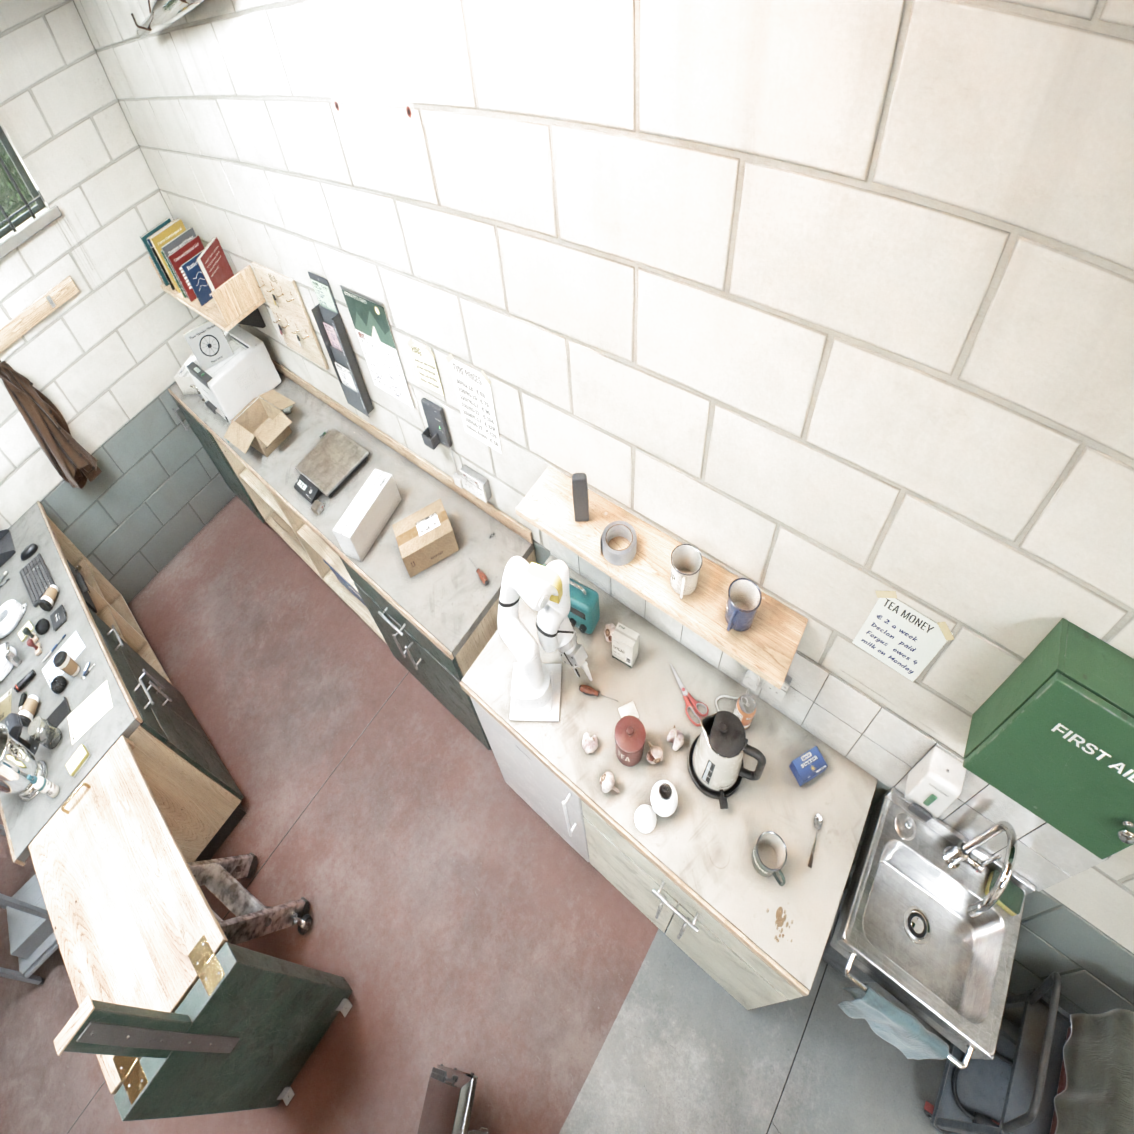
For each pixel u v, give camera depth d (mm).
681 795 1638
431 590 2186
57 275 2646
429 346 1922
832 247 856
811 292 925
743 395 1153
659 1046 1998
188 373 3202
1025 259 673
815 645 1449
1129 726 792
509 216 1306
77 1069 2128
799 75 741
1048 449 784
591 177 1090
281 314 2663
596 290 1262
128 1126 2002
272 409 2873
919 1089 1780
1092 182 571
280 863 2560
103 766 1921
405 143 1389
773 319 1005
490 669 1959
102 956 1550
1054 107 558
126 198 2796
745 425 1197
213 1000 1484
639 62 888
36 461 2867
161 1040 1342
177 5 1511
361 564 2311
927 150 686
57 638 2310
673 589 1505
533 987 2165
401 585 2220
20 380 2599
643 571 1556
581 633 1989
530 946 2248
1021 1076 1358
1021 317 716
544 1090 1969
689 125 896
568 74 985
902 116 684
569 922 2279
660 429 1388
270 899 2473
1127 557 773
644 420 1409
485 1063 2040
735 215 941
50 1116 2028
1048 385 737
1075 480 776
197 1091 1553
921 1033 1268
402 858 2510
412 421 2385
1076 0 487
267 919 2155
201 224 2772
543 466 1871
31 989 2326
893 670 1298
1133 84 491
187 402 3246
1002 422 815
